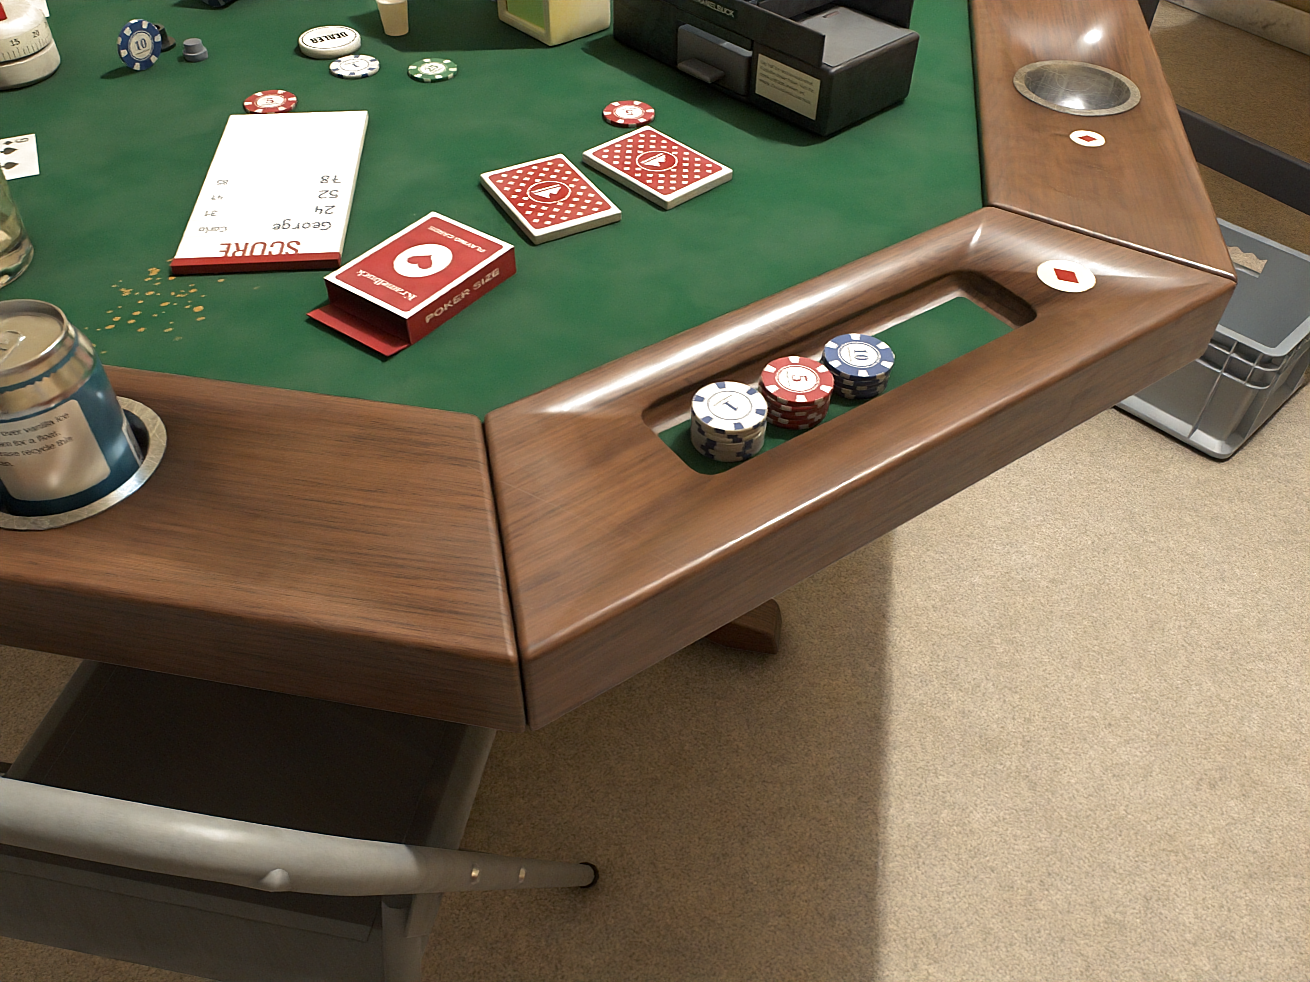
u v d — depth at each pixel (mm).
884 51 778
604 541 493
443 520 501
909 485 555
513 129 796
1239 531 1548
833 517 528
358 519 501
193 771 772
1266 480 1624
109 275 656
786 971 1102
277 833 387
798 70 769
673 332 622
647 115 807
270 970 676
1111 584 1475
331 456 531
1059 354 596
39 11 833
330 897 708
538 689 466
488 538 493
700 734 1299
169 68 862
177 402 558
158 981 1088
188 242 671
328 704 813
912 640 1403
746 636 1349
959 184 747
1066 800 1243
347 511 504
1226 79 2614
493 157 766
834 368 583
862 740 1296
